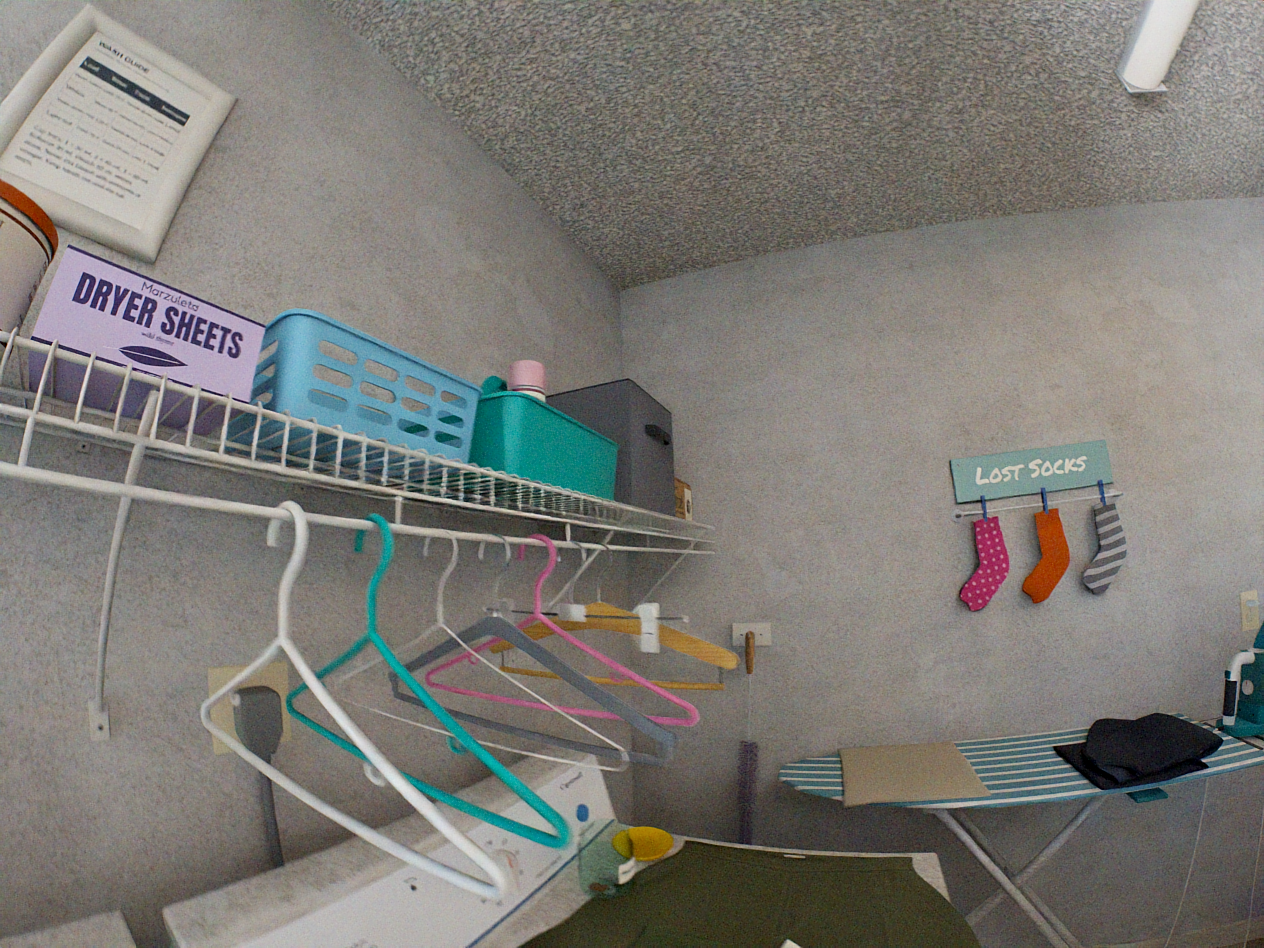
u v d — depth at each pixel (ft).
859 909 1.394
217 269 1.566
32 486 0.896
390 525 1.307
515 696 3.136
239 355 1.016
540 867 1.834
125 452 1.217
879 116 2.881
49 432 0.947
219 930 0.707
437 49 2.412
